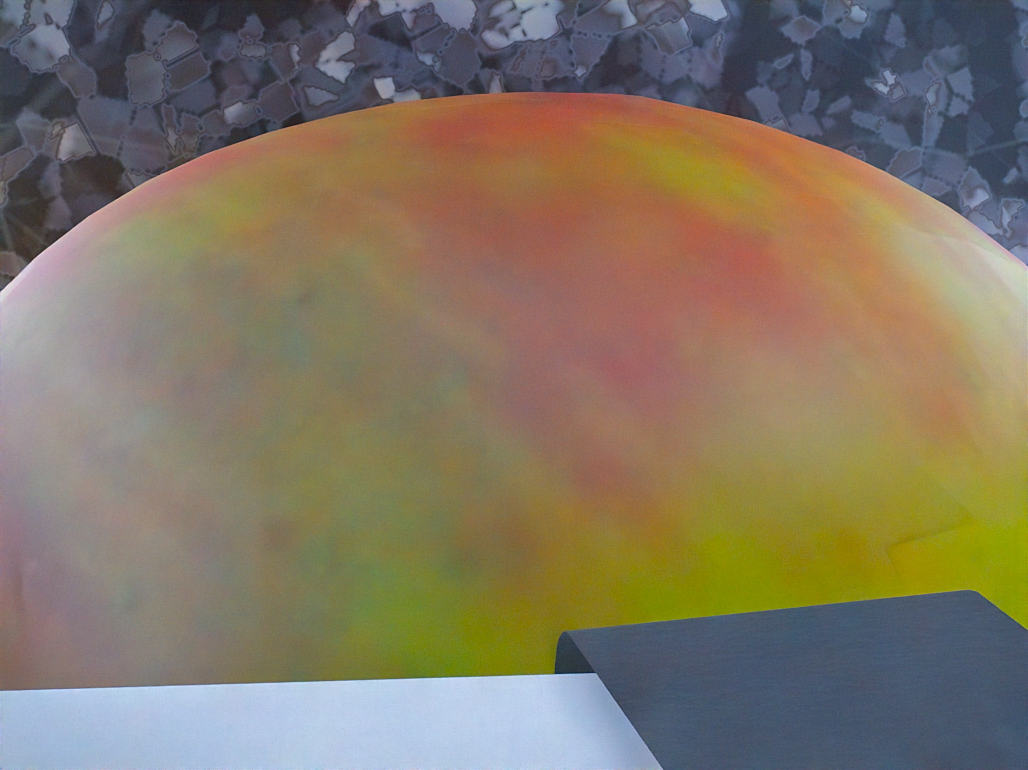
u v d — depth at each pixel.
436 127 0.142
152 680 0.124
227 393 0.129
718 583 0.122
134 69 0.179
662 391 0.126
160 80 0.179
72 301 0.140
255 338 0.131
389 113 0.147
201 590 0.124
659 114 0.146
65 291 0.141
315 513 0.124
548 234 0.132
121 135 0.180
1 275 0.180
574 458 0.124
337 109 0.182
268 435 0.127
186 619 0.124
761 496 0.124
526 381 0.126
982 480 0.128
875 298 0.132
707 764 0.082
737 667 0.091
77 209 0.180
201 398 0.130
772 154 0.142
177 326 0.133
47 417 0.134
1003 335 0.135
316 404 0.127
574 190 0.135
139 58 0.179
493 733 0.090
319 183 0.138
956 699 0.086
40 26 0.178
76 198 0.180
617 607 0.121
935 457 0.128
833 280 0.132
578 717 0.091
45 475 0.132
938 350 0.132
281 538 0.124
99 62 0.179
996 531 0.128
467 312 0.129
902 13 0.187
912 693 0.087
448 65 0.182
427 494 0.124
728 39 0.185
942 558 0.126
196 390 0.130
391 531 0.123
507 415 0.125
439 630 0.121
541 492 0.123
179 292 0.135
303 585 0.123
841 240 0.135
